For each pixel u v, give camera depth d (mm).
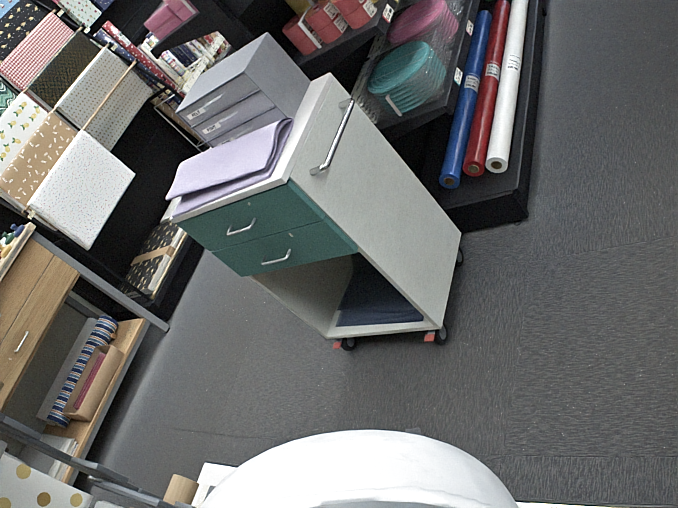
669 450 1127
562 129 1959
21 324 2344
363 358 1914
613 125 1809
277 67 1395
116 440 2610
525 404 1431
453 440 1503
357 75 1933
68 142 2820
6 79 2732
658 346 1286
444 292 1693
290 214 1356
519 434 1390
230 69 1388
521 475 1320
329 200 1360
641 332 1337
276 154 1325
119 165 2970
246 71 1308
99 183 2864
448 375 1648
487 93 2002
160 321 2897
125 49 3500
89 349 2811
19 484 331
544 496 1251
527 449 1352
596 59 2063
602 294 1475
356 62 1943
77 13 3204
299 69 1460
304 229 1392
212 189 1445
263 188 1299
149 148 3573
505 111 1871
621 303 1422
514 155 1810
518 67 2016
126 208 3382
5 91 2697
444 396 1611
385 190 1545
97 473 425
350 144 1460
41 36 2882
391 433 121
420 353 1768
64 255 2561
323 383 1963
